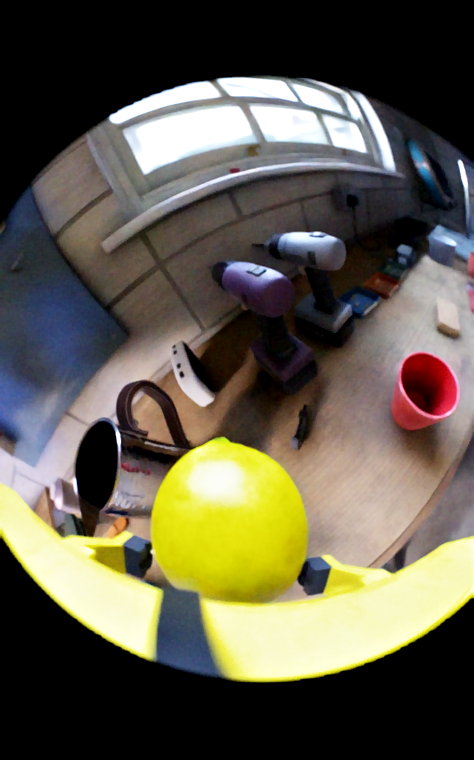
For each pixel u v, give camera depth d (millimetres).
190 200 263
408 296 421
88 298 272
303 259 284
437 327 336
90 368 349
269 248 323
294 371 336
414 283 442
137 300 364
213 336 540
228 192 322
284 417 354
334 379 364
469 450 721
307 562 65
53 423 317
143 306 382
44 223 96
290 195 400
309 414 343
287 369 324
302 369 346
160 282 375
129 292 342
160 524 55
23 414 229
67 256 196
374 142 339
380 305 431
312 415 340
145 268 334
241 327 525
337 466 280
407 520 191
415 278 452
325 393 355
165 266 362
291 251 287
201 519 54
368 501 234
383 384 327
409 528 182
